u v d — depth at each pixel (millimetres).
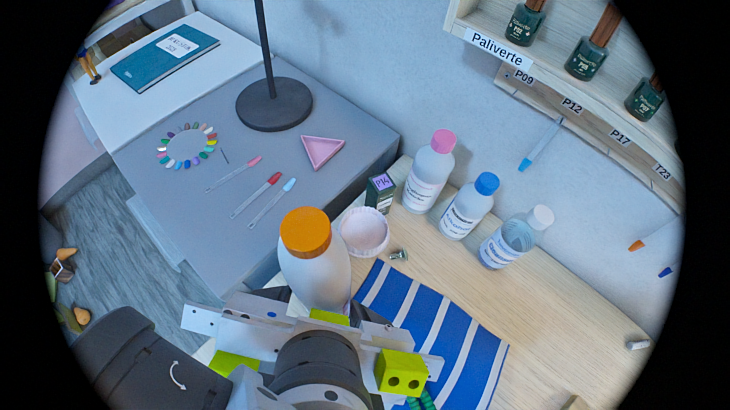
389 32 387
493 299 408
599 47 202
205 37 598
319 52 514
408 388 173
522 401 340
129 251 1251
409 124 483
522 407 336
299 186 426
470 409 334
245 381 76
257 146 460
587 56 209
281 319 192
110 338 71
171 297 1167
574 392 345
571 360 367
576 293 418
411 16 348
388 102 482
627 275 363
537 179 380
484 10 276
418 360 185
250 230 386
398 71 424
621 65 219
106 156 1432
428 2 320
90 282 1157
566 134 312
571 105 277
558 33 242
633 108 207
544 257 446
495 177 348
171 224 382
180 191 409
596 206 340
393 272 419
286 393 128
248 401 61
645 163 254
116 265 1211
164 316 1125
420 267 427
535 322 393
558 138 322
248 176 429
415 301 400
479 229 465
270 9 520
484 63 327
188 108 497
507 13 262
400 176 509
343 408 123
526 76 291
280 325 189
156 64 544
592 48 203
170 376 78
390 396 195
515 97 328
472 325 387
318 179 435
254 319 186
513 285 420
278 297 242
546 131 328
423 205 443
